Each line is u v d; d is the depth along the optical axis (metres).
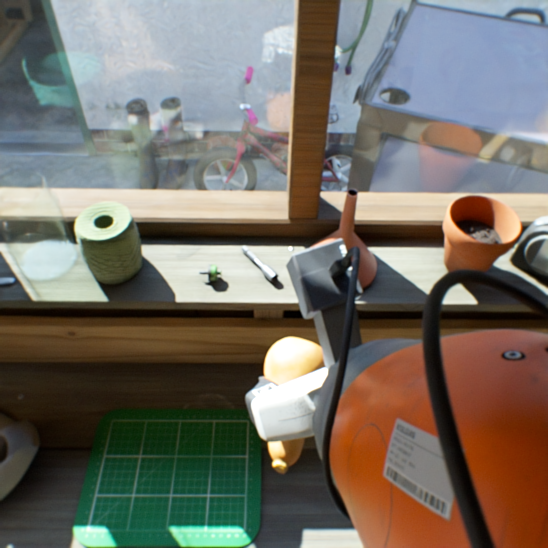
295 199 0.590
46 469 0.648
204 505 0.620
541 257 0.573
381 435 0.194
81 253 0.555
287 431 0.362
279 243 0.625
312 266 0.335
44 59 3.327
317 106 0.503
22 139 2.714
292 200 0.591
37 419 0.693
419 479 0.164
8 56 3.343
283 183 2.512
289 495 0.633
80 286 0.572
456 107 0.969
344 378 0.275
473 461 0.149
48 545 0.589
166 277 0.583
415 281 0.588
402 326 0.699
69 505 0.619
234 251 0.614
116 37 2.197
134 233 0.551
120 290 0.569
